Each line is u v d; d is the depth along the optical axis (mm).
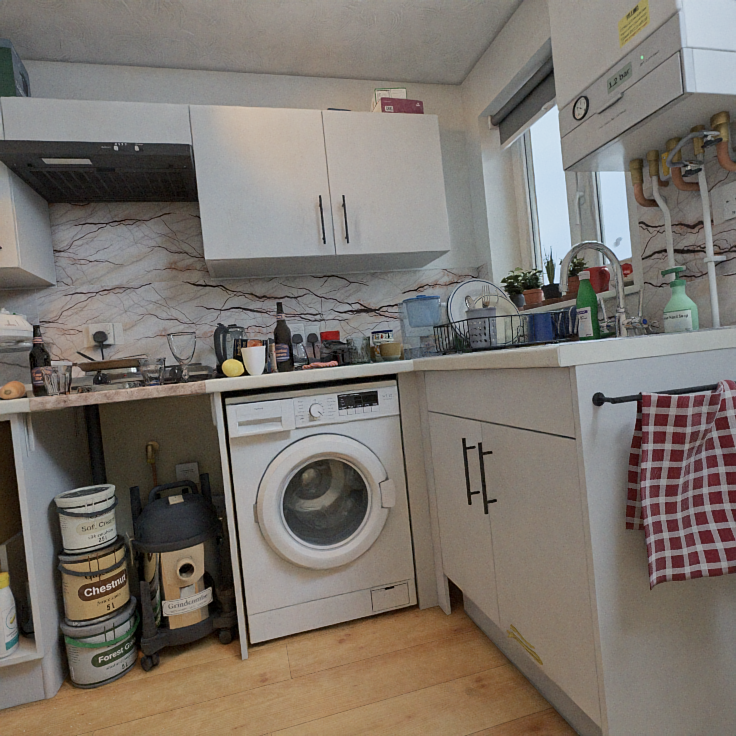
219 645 1608
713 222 1197
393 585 1688
